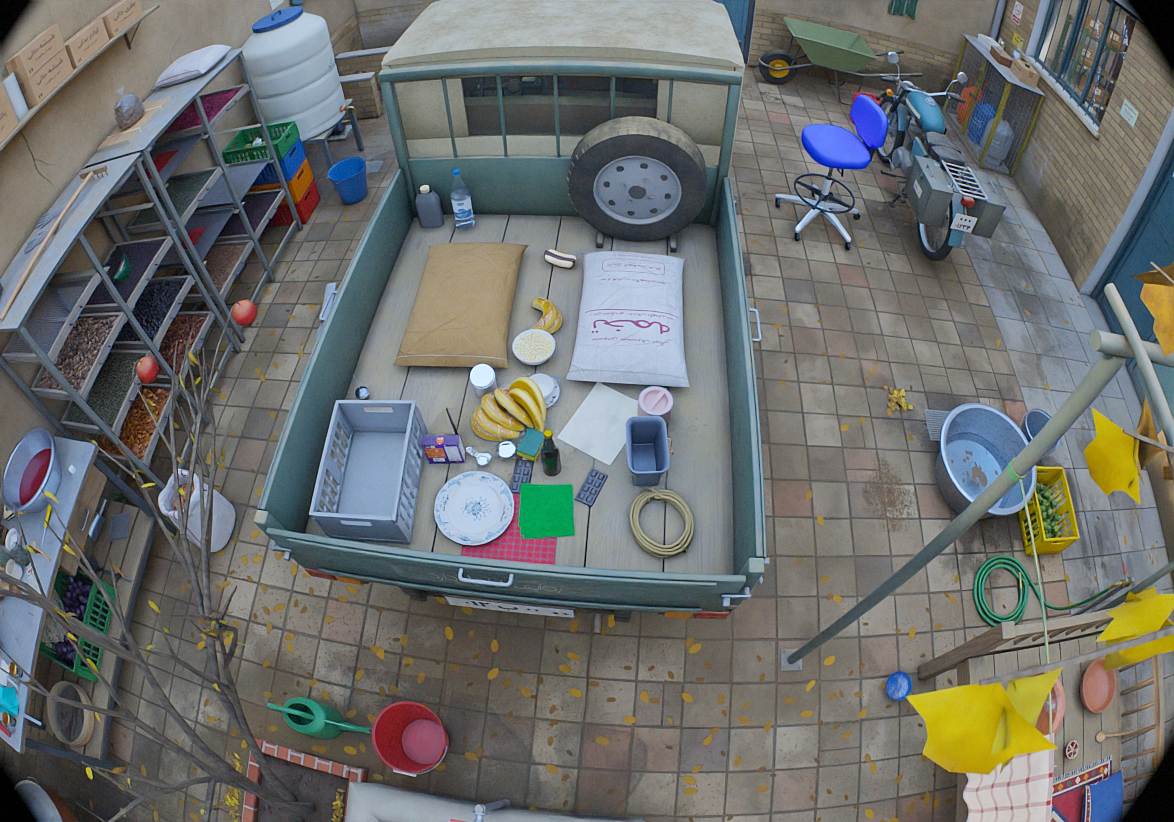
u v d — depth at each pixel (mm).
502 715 2354
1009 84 3798
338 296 2227
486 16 2445
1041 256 3939
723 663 2452
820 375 3281
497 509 2068
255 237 3487
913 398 3183
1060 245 3943
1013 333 3461
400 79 2289
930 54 4835
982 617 2440
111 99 2344
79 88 2049
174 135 2790
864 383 3250
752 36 5161
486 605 2087
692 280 2654
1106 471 529
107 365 2562
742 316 2124
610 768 2218
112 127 2429
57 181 2100
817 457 2998
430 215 2827
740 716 2316
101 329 2308
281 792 1963
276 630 2529
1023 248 3981
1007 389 3205
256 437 3123
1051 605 2367
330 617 2578
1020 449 2730
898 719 2230
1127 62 2458
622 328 2315
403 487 1941
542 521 2041
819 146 3414
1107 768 1497
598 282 2457
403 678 2432
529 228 2863
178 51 2804
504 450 2149
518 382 2246
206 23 2983
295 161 3819
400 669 2454
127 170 2168
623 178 2491
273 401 3255
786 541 2755
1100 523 2647
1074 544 2599
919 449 2999
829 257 3813
